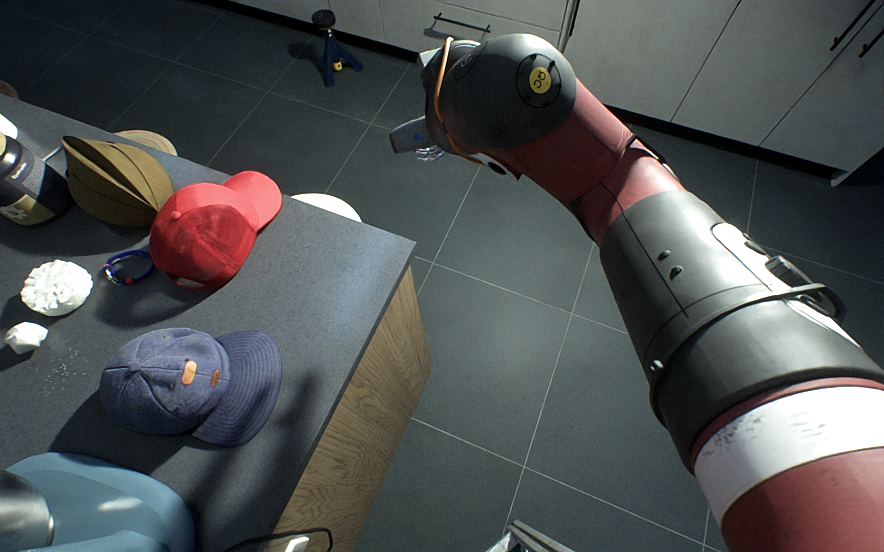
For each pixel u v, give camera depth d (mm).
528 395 1634
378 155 2140
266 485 678
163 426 661
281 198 905
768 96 1810
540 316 1771
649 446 1554
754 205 1998
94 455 698
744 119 1934
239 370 729
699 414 194
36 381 750
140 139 1344
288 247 862
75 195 833
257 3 2453
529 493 1492
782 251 1894
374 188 2054
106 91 2344
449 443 1563
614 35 1842
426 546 1426
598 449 1551
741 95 1850
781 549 148
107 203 822
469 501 1482
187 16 2614
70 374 755
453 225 1962
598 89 2086
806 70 1674
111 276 814
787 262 229
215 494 673
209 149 2164
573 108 342
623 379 1658
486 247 1912
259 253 857
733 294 217
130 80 2379
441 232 1946
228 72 2402
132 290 824
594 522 1453
